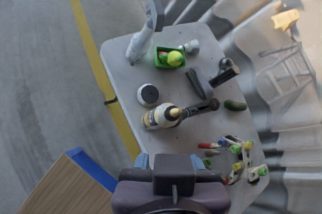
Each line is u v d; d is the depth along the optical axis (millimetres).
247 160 586
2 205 794
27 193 927
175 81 675
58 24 1233
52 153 1076
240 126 764
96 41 1341
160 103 637
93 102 1257
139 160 194
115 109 1310
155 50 669
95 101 1264
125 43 628
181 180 120
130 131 1322
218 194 123
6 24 1021
